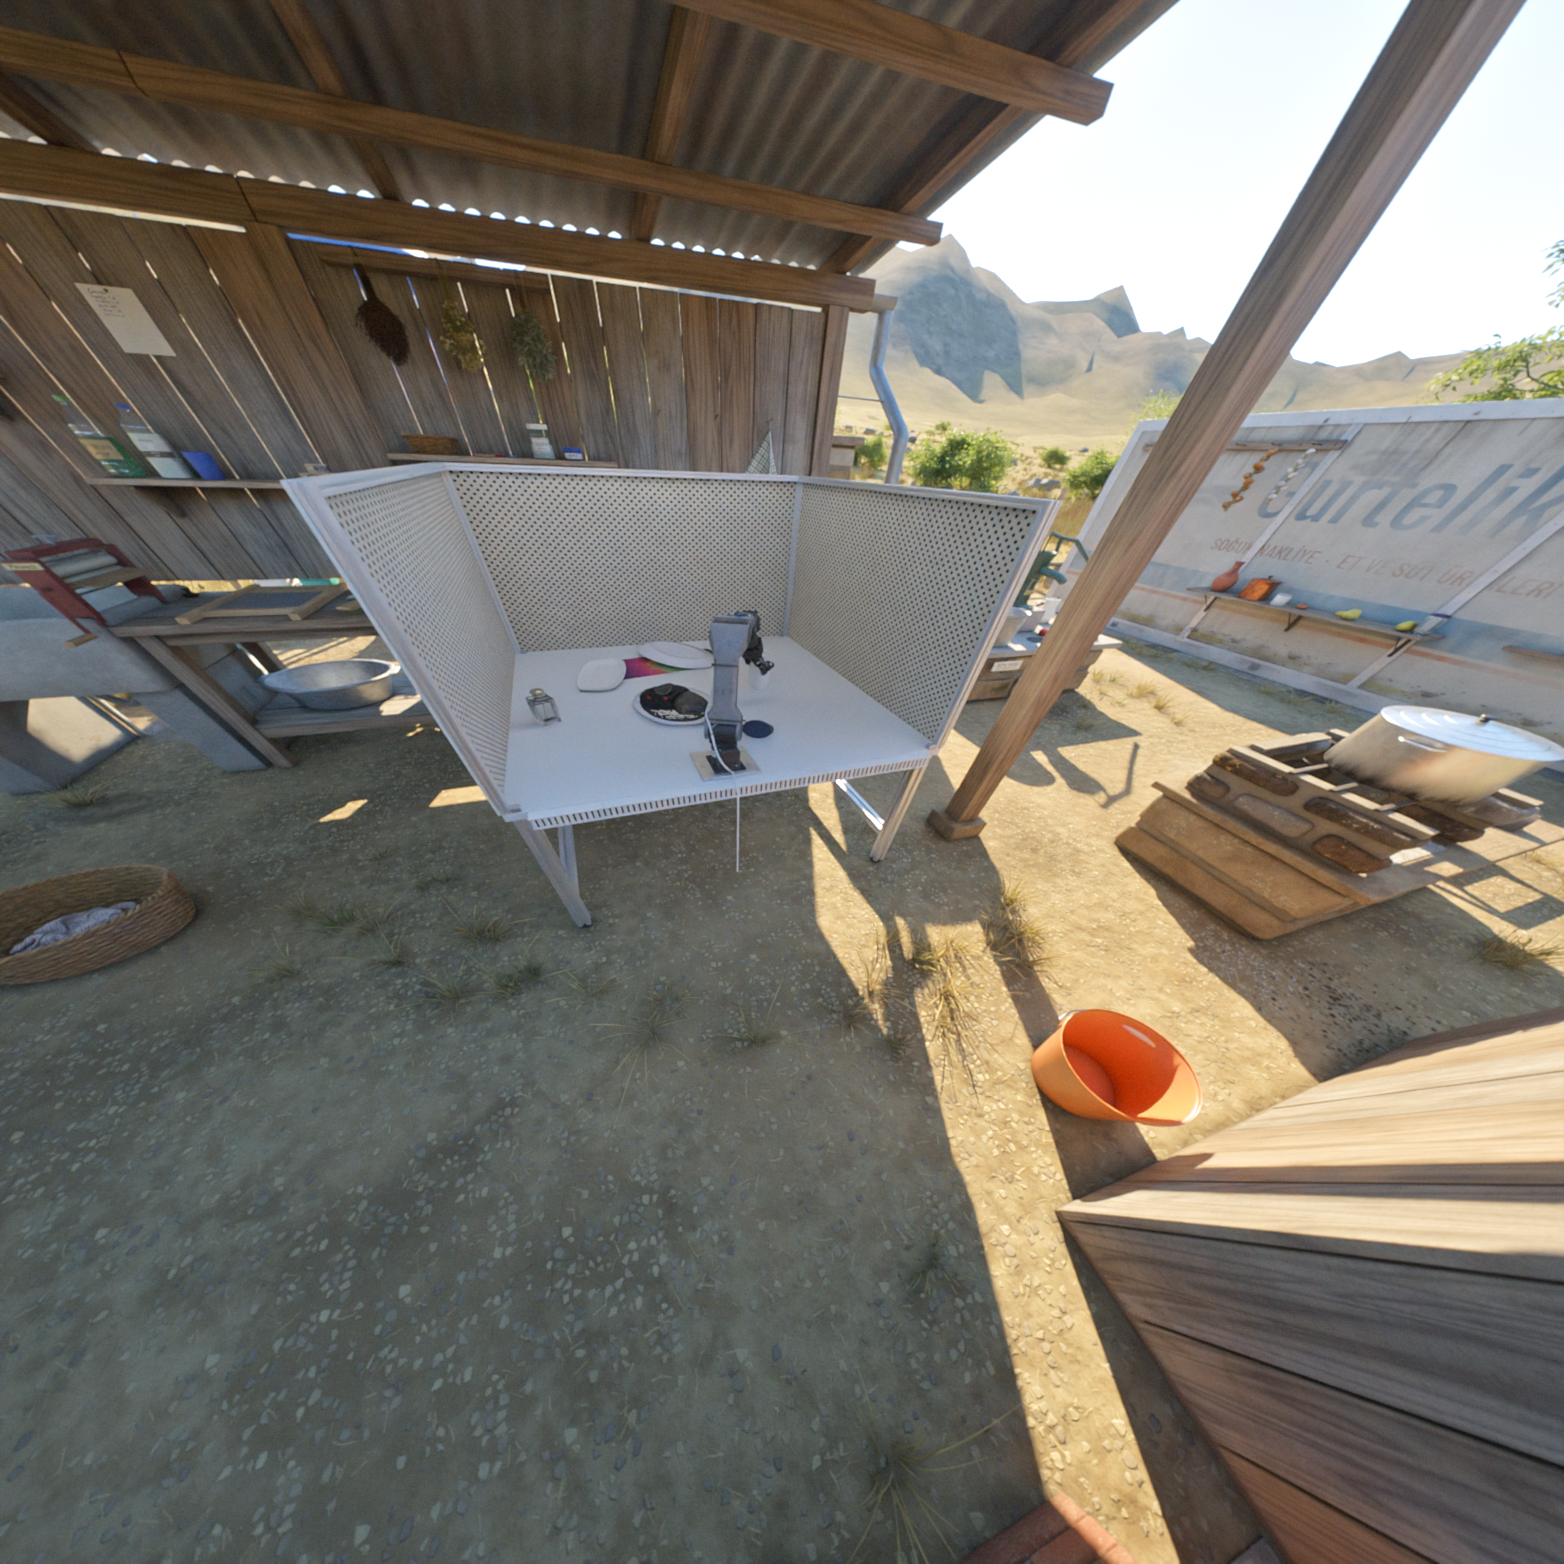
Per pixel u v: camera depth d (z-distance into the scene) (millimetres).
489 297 1584
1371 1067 1130
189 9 949
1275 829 1391
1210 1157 901
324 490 550
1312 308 763
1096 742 2621
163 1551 624
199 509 1777
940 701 1242
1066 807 2098
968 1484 688
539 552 1540
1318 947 1514
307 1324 789
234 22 973
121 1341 767
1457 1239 427
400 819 1859
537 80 1109
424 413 1750
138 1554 622
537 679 1572
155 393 1541
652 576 1708
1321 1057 1222
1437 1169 557
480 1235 886
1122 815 2064
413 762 2196
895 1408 741
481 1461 688
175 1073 1091
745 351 1869
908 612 1270
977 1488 686
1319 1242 517
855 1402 693
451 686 886
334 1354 764
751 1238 897
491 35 1009
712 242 1715
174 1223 883
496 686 1277
